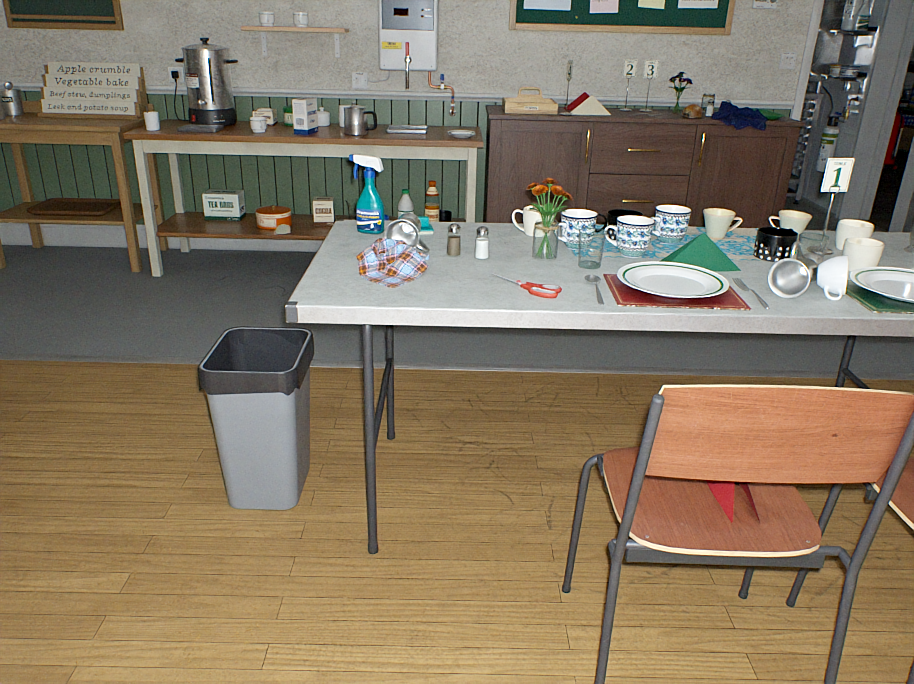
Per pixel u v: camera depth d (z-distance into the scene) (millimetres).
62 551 1982
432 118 4217
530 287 1747
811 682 1643
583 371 3062
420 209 4427
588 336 3407
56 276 3999
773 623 1802
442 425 2637
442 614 1804
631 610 1831
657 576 1945
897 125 5392
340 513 2160
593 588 1898
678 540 1380
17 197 4408
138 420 2621
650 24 4007
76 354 3107
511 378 2993
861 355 3280
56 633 1722
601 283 1819
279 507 2158
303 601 1834
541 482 2327
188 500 2200
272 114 4024
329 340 3299
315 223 4147
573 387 2932
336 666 1653
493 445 2521
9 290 3787
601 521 2153
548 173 3884
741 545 1371
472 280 1817
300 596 1849
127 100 4042
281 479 2113
